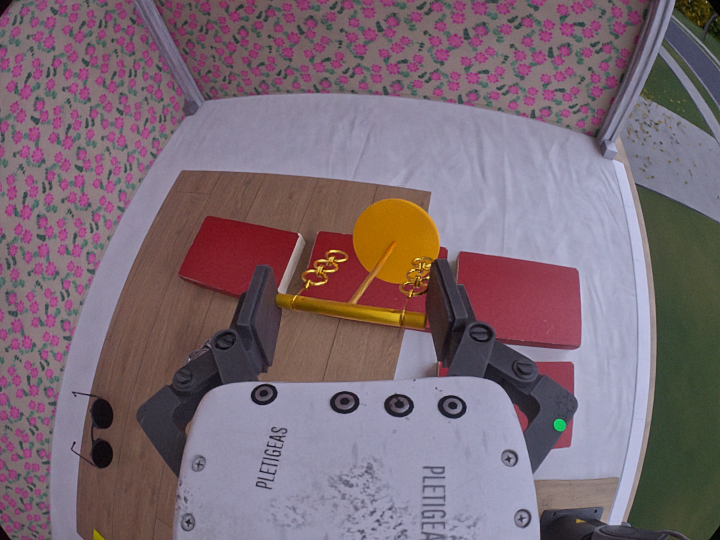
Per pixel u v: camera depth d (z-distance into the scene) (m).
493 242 0.440
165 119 0.618
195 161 0.593
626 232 0.417
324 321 0.423
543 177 0.477
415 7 0.401
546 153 0.498
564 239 0.428
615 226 0.425
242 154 0.577
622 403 0.317
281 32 0.493
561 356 0.362
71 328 0.461
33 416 0.337
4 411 0.264
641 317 0.362
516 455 0.070
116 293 0.487
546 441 0.084
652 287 1.110
